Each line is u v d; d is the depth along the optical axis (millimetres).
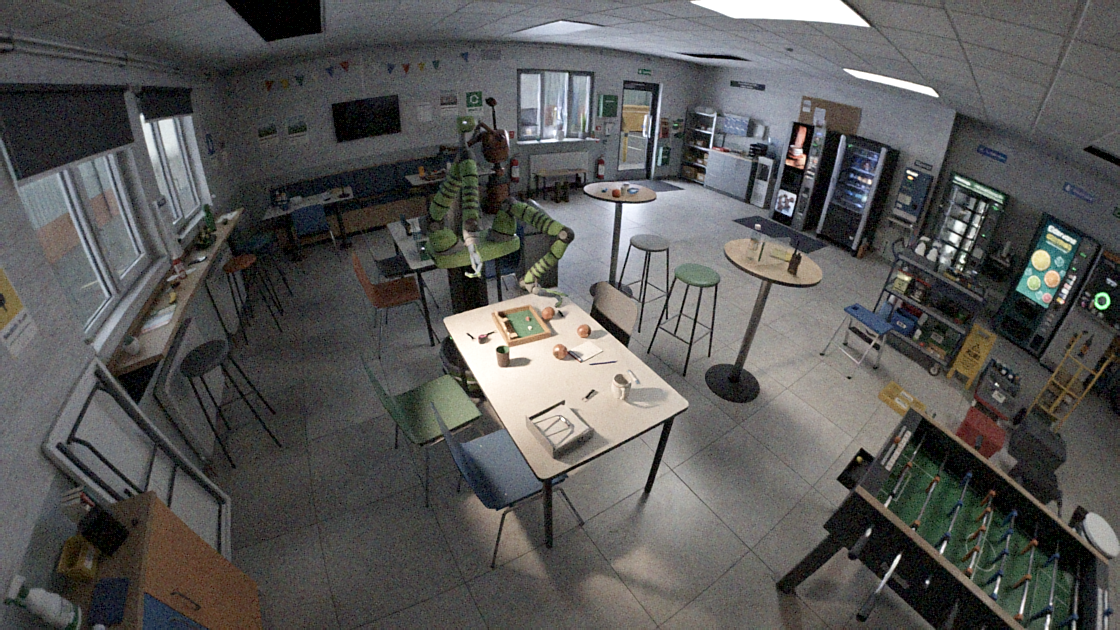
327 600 1433
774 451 2317
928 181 4092
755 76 6429
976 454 1175
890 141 4787
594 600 1582
